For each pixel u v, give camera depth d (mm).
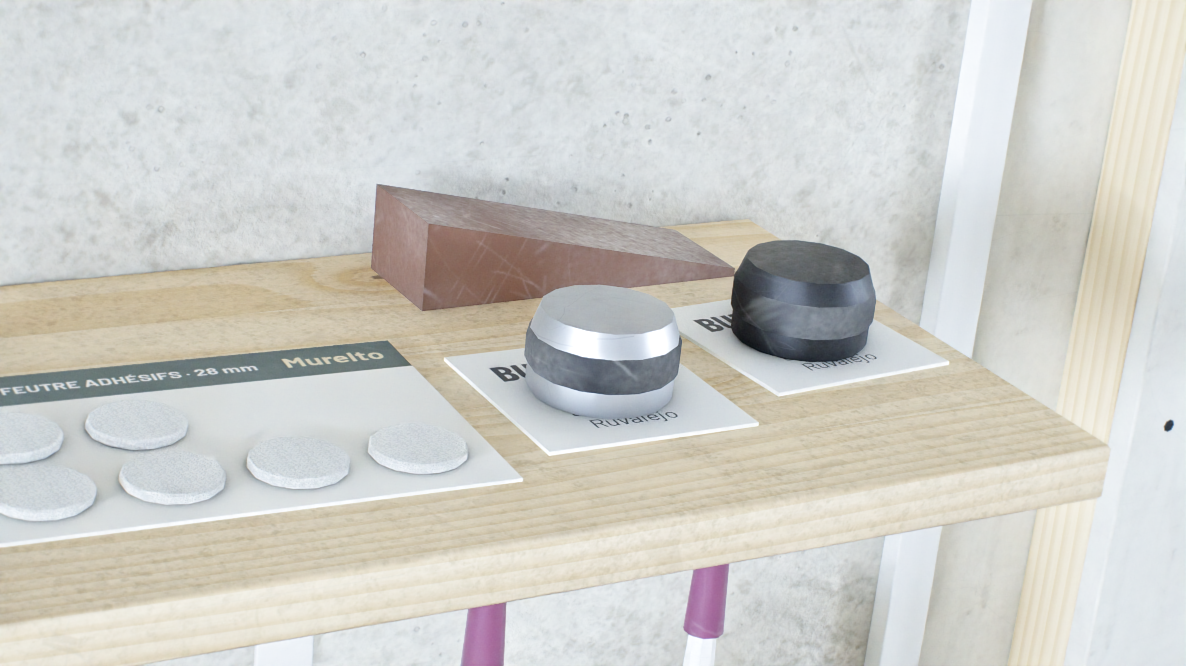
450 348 704
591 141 805
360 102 755
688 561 618
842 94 851
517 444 644
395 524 591
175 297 721
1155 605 976
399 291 744
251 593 554
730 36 817
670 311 676
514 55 777
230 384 660
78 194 719
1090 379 947
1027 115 899
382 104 759
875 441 670
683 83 815
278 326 707
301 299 730
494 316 733
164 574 554
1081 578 964
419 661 855
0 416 618
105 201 724
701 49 813
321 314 720
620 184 818
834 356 720
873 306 726
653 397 667
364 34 746
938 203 894
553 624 880
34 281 723
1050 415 701
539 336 665
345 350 692
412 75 761
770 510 626
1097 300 938
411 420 649
